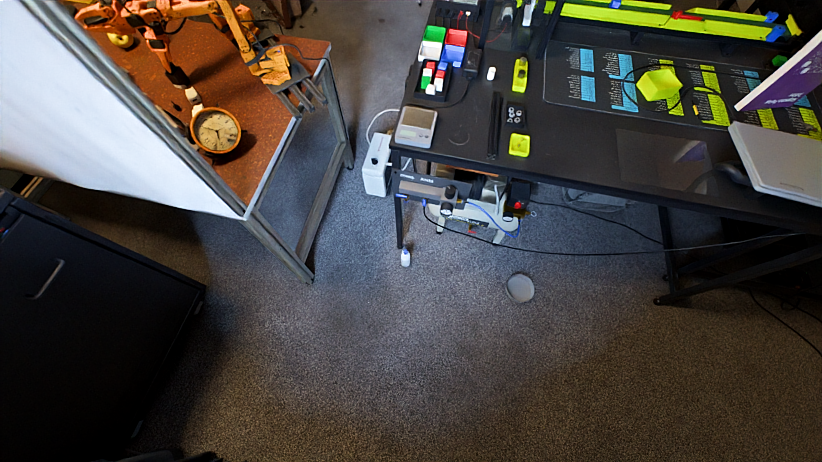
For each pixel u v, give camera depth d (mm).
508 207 1317
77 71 441
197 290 1306
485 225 1425
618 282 1470
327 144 1824
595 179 824
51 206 1650
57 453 891
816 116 911
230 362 1324
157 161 641
